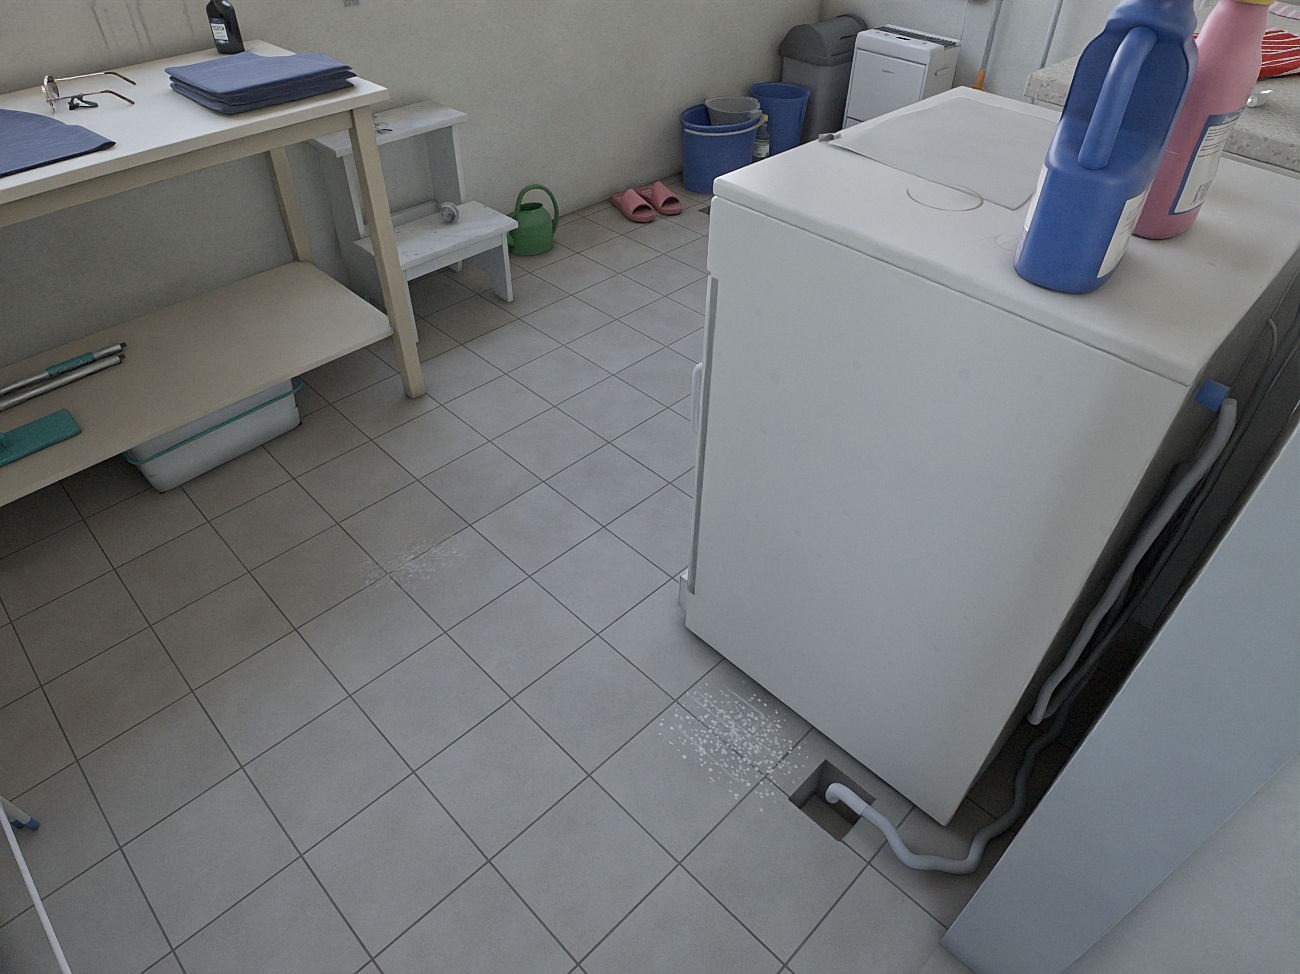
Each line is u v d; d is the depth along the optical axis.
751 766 1.315
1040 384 0.779
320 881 1.165
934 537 0.969
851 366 0.938
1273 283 0.875
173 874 1.164
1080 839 0.818
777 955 1.100
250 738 1.336
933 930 1.125
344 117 1.587
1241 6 0.721
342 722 1.363
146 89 1.592
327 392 2.072
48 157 1.298
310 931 1.112
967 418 0.857
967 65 3.024
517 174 2.662
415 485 1.812
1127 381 0.716
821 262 0.899
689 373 2.154
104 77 1.665
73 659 1.445
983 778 1.300
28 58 1.611
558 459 1.884
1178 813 0.713
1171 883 0.790
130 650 1.463
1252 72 0.753
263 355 1.837
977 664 1.014
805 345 0.974
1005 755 1.331
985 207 0.906
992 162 1.012
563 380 2.122
